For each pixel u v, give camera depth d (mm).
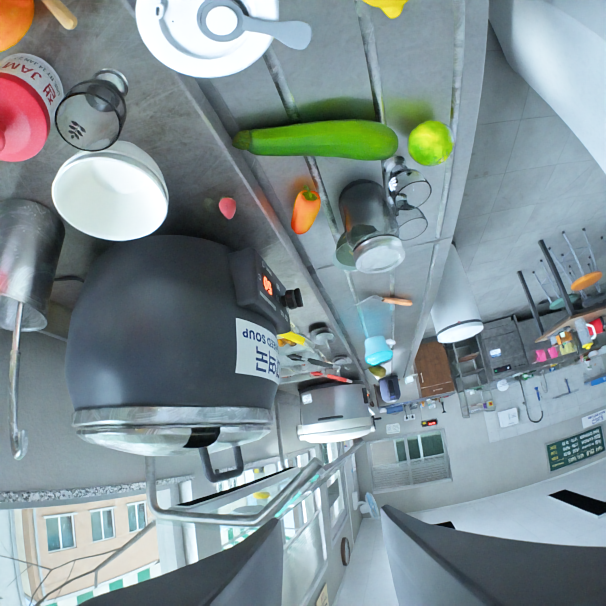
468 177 1509
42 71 168
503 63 857
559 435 3650
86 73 198
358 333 1150
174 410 315
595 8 248
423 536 53
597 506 1941
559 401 3820
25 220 301
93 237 409
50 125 197
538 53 557
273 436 1662
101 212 312
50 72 177
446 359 4334
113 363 314
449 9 202
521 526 2416
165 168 322
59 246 360
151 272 359
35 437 469
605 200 1612
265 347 418
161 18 136
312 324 852
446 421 4435
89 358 322
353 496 3724
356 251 409
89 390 321
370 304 901
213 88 288
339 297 833
